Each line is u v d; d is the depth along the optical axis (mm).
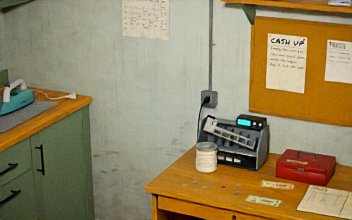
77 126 4040
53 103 3943
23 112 3804
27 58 4234
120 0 3829
